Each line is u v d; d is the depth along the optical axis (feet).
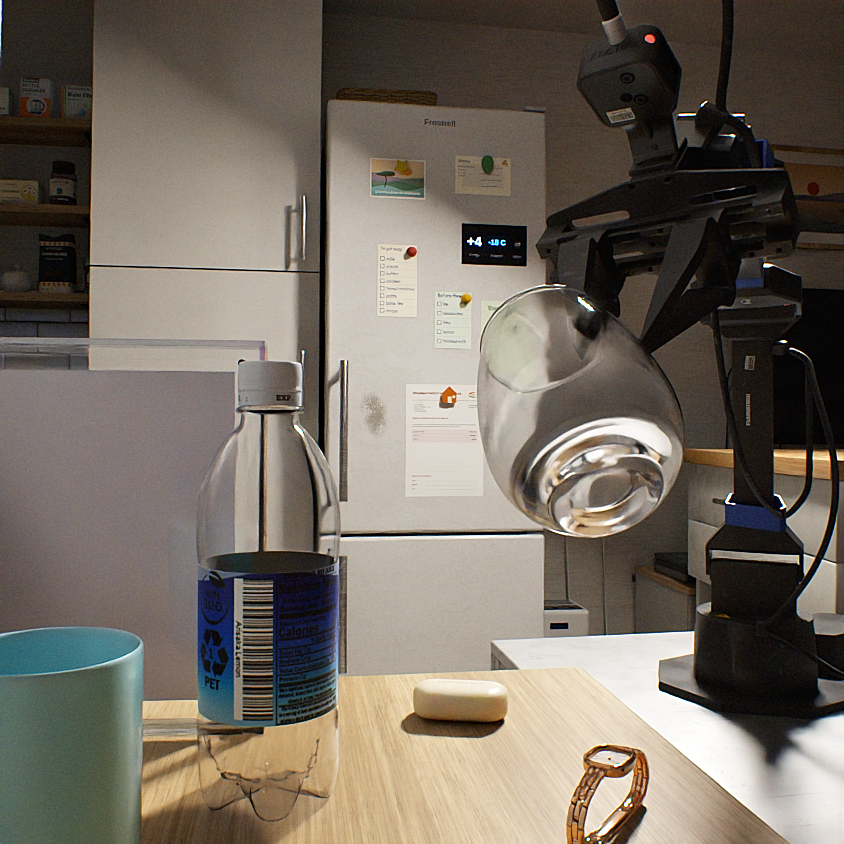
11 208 8.153
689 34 9.682
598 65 1.480
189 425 1.673
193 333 7.183
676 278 1.401
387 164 7.165
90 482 1.654
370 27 9.331
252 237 7.260
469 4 9.047
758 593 2.968
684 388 9.908
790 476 5.699
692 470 7.508
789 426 9.743
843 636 3.078
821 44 9.868
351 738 1.637
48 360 8.781
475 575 7.287
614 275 1.648
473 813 1.320
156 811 1.315
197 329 7.188
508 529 7.338
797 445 10.137
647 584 9.251
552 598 9.657
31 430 1.643
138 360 7.112
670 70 1.507
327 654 1.334
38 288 8.769
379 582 7.158
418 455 7.207
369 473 7.145
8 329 8.718
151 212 7.128
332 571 1.348
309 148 7.335
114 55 7.079
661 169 1.580
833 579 5.136
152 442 1.666
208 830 1.255
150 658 1.665
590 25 9.499
